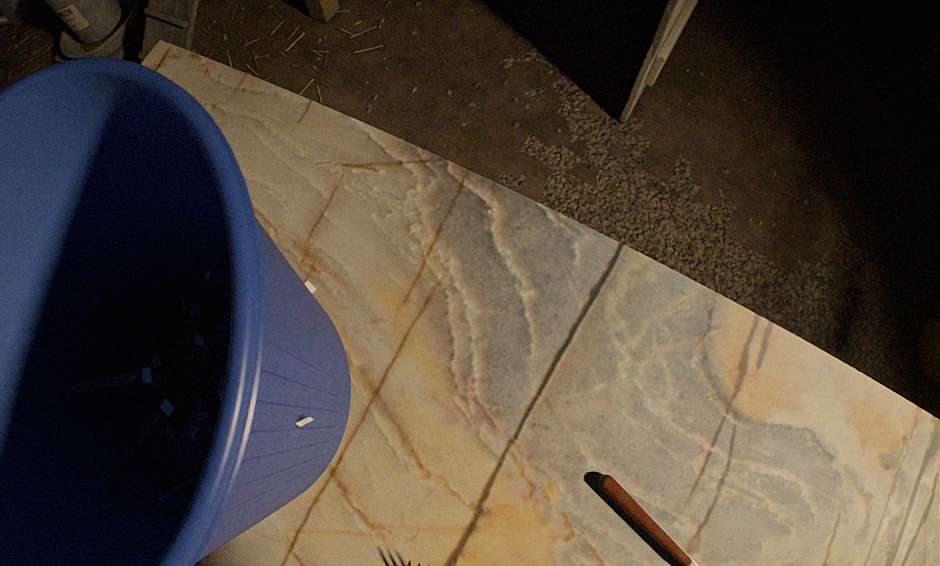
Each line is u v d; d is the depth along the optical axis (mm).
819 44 1522
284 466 294
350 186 550
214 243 448
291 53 1485
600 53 1482
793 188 1371
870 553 443
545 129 1409
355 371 499
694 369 500
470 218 540
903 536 446
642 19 1520
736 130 1416
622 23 1514
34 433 325
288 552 453
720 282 1299
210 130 214
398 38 1496
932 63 1427
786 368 499
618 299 518
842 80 1484
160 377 478
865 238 1333
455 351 505
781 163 1392
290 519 461
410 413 489
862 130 1434
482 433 485
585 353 504
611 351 505
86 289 395
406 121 1414
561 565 452
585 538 459
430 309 515
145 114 261
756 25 1530
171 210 387
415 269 526
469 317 513
